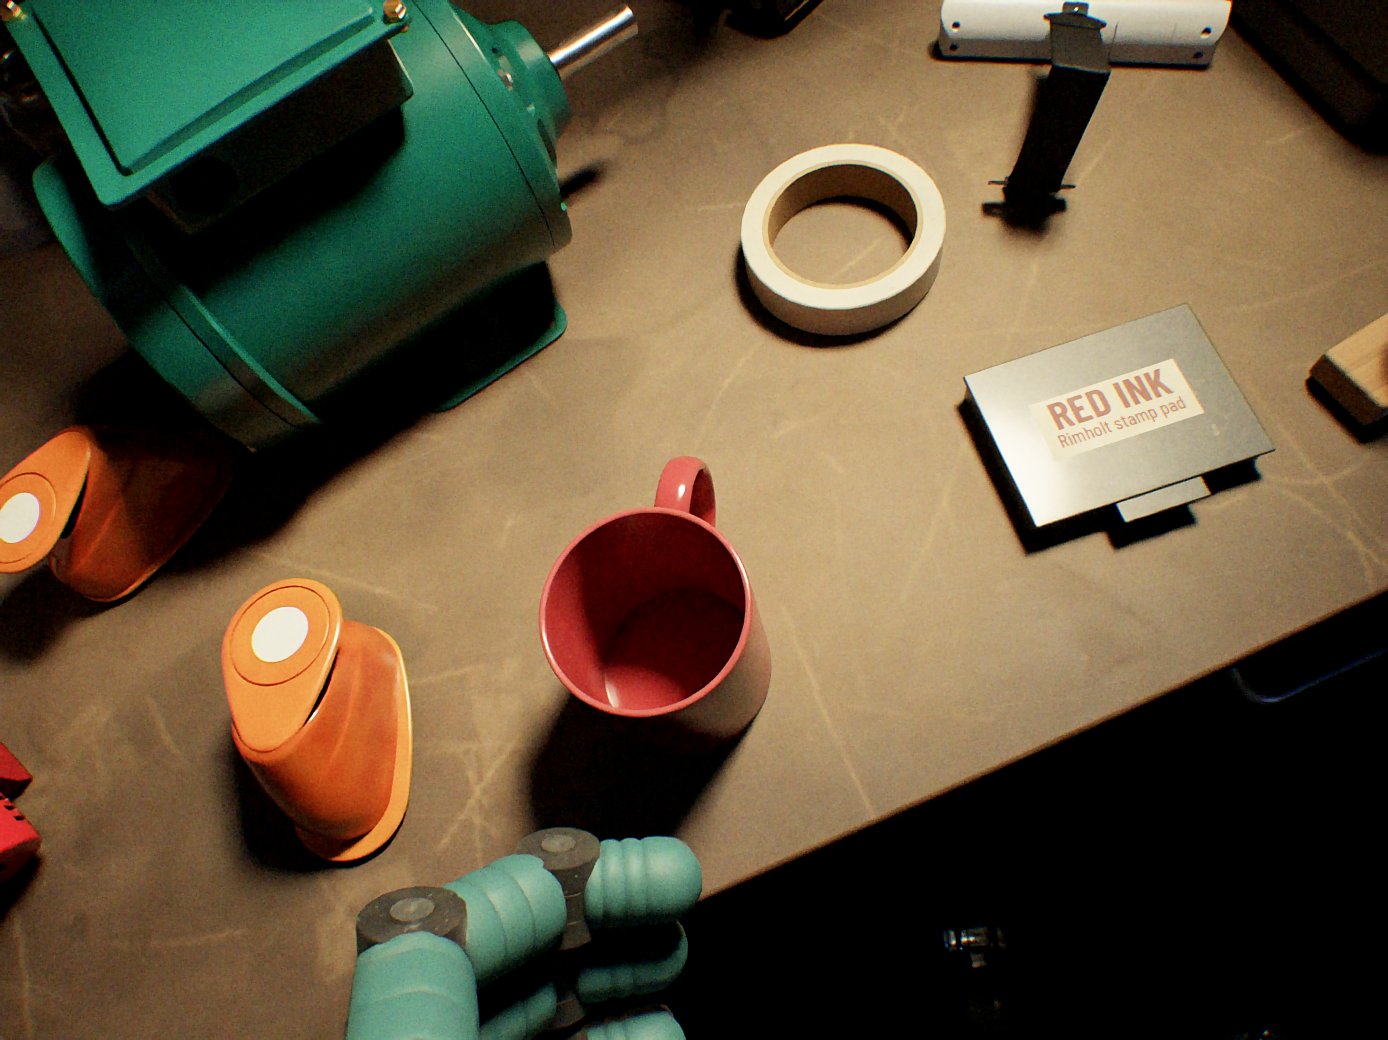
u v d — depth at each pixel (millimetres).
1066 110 433
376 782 413
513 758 430
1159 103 508
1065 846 1190
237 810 442
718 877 397
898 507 445
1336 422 426
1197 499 407
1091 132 508
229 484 505
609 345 507
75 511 457
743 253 515
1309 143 484
